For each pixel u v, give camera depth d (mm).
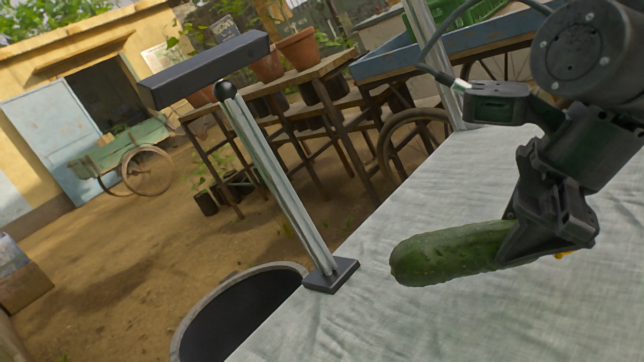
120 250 3878
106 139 5296
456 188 647
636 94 261
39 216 6903
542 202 316
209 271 2644
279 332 520
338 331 476
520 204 310
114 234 4500
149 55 8235
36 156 6939
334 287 541
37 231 6826
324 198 2812
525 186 398
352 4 5999
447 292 456
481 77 3405
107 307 2822
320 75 1869
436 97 2552
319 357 452
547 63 272
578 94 254
